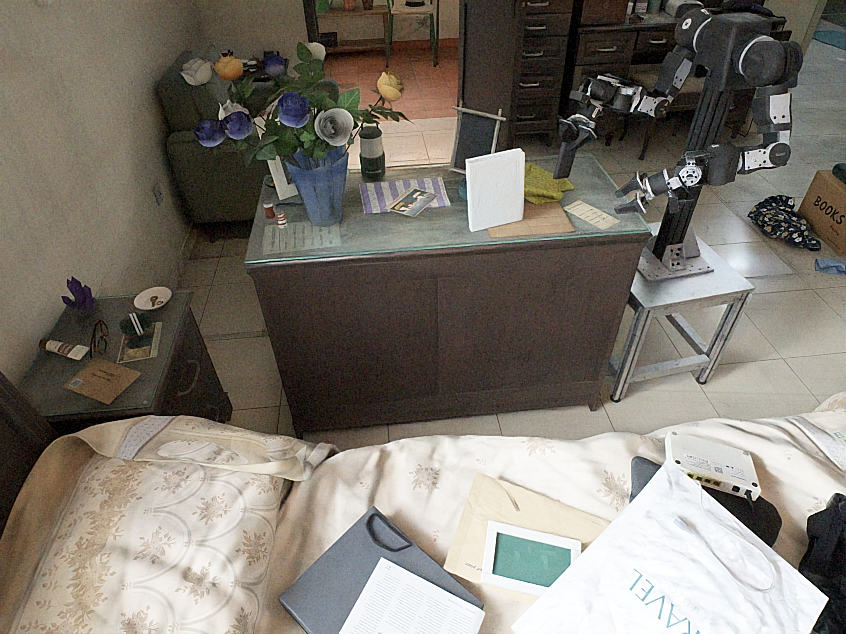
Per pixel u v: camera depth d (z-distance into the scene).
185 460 1.127
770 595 0.900
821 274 2.579
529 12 3.126
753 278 2.568
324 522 1.168
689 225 1.788
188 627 0.879
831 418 1.311
